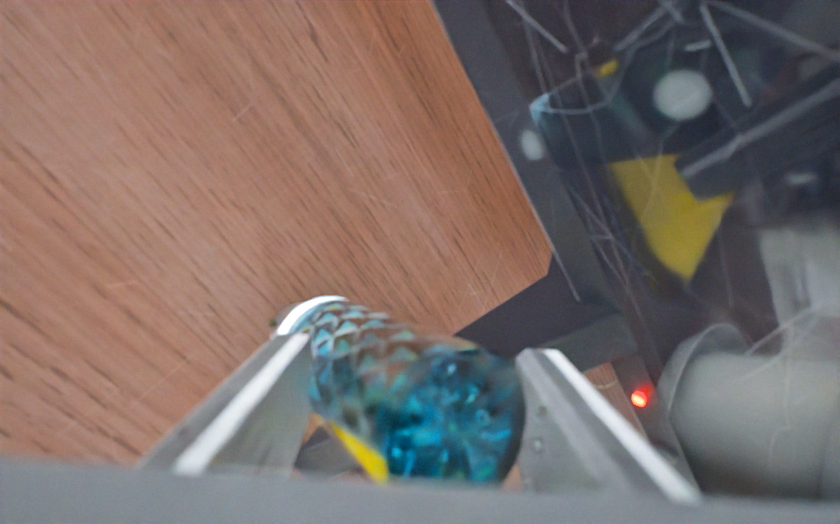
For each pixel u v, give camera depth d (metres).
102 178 0.120
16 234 0.111
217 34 0.133
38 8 0.110
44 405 0.116
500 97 0.104
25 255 0.112
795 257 0.080
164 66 0.126
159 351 0.130
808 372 0.095
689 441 0.146
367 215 0.165
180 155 0.130
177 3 0.127
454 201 0.188
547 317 0.140
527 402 0.084
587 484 0.055
